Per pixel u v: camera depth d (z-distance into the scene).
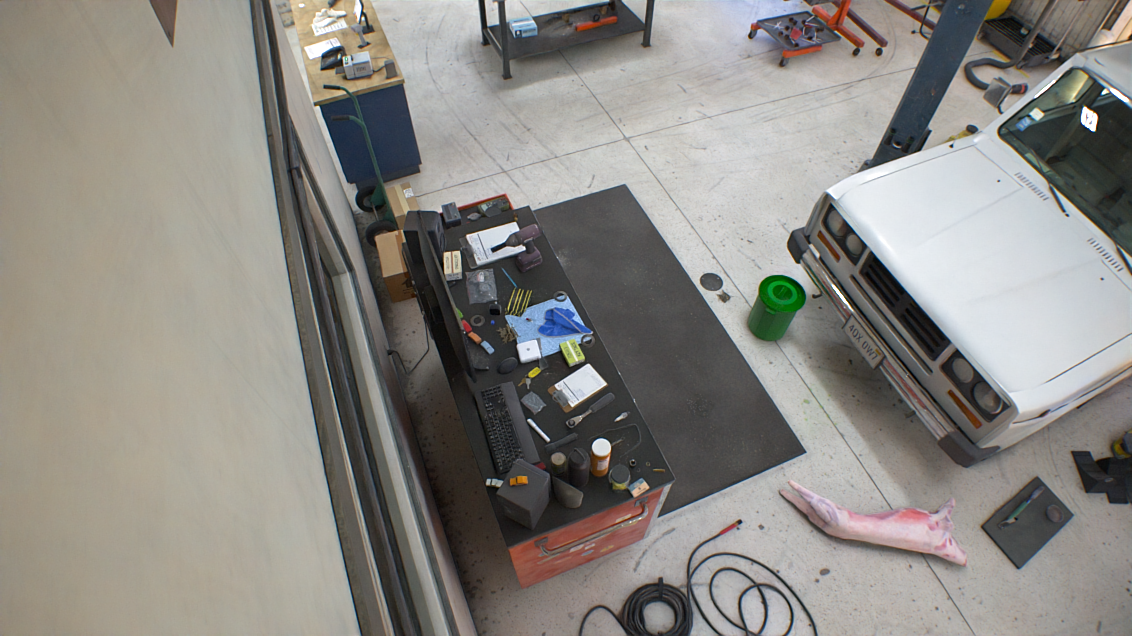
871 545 3.350
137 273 0.588
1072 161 3.934
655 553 3.368
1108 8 5.442
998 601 3.130
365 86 4.376
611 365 2.833
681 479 3.609
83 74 0.578
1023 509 3.397
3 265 0.371
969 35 3.733
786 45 6.016
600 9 6.335
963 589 3.181
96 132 0.578
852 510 3.473
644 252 4.639
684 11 6.760
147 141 0.723
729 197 4.979
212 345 0.746
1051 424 3.739
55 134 0.490
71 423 0.399
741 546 3.377
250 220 1.177
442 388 4.000
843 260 3.578
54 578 0.326
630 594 3.218
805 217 4.840
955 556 3.166
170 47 0.941
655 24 6.590
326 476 1.113
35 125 0.458
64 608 0.325
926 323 3.085
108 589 0.375
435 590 2.193
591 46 6.334
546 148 5.369
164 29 0.924
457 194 5.051
